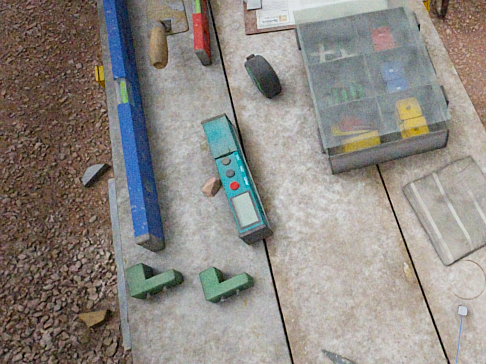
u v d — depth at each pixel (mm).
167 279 669
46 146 1635
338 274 714
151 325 669
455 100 864
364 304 696
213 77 860
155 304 681
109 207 1554
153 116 818
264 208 754
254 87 855
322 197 767
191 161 784
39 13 1892
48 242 1490
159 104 829
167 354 653
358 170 792
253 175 778
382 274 717
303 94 853
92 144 1646
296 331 675
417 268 724
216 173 777
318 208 759
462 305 703
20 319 1392
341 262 722
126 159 722
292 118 830
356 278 713
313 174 785
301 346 667
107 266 1473
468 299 707
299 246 730
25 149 1628
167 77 855
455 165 793
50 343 1364
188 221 738
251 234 692
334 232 743
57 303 1412
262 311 685
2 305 1404
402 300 702
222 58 883
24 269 1453
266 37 906
